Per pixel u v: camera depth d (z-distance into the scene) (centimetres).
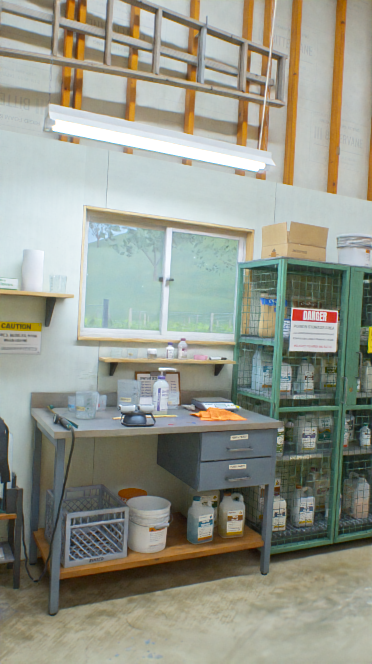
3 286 281.3
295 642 242.7
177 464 308.1
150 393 335.1
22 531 289.8
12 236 298.3
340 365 339.4
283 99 360.1
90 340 320.4
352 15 408.8
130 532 287.1
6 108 302.3
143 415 278.3
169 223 347.8
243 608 270.1
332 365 376.8
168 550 288.2
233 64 365.1
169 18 327.9
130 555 279.6
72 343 315.8
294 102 379.1
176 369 346.2
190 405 336.0
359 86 414.6
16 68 303.7
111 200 322.4
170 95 345.8
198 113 355.1
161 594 279.9
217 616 261.4
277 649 236.7
